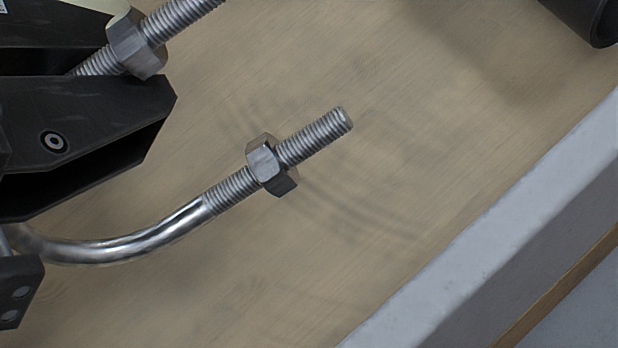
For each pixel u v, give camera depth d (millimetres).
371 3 532
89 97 356
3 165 313
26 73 364
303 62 519
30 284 293
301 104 509
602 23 466
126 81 371
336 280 469
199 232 483
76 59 374
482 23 524
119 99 363
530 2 527
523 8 526
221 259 476
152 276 474
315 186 490
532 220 393
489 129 498
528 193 398
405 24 526
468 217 480
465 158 493
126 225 486
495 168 489
